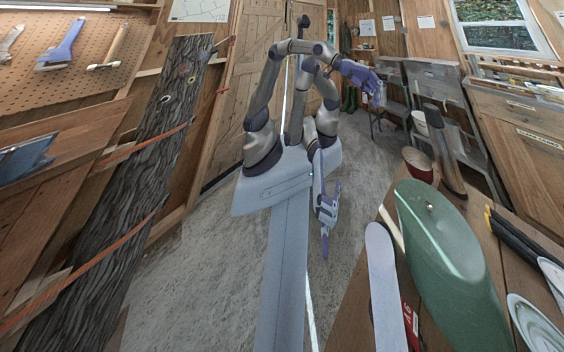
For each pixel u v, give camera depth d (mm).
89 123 1334
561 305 513
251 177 718
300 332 735
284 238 733
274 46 733
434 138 774
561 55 1710
